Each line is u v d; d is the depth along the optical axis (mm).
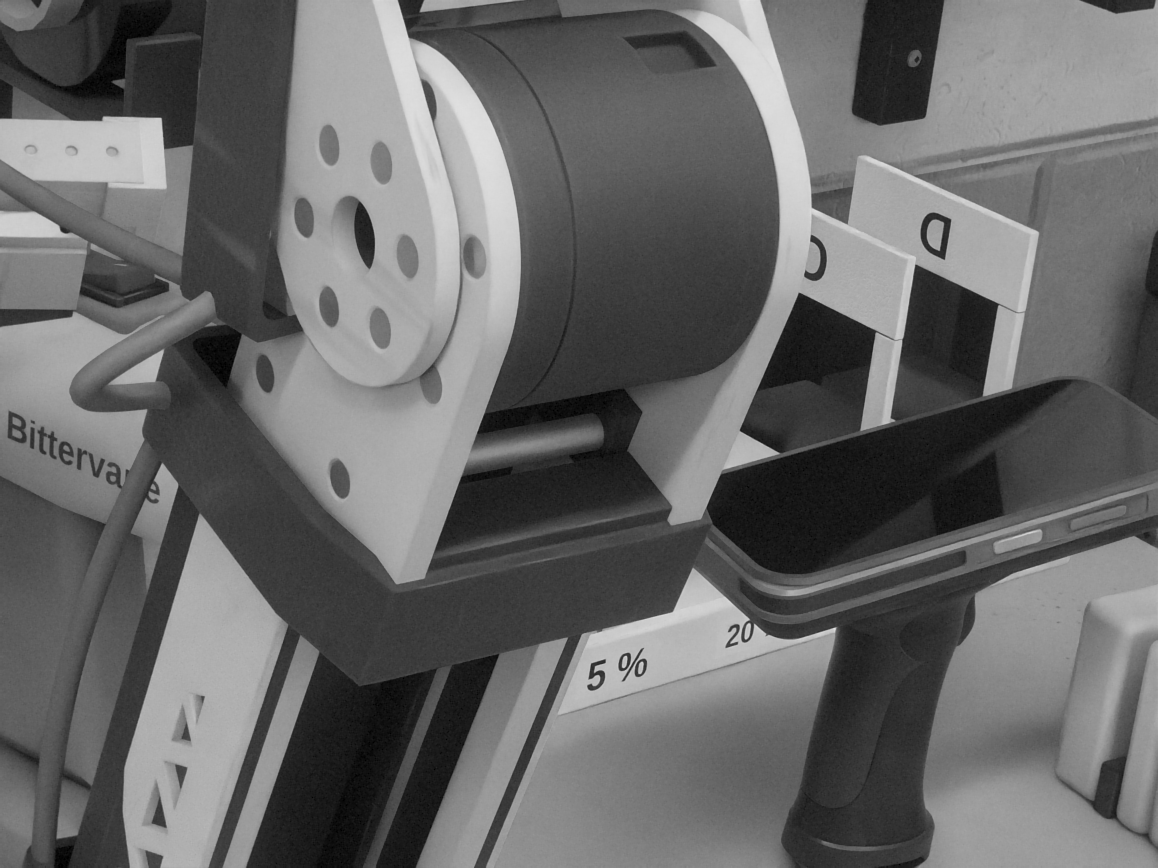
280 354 485
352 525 475
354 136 448
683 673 1193
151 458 508
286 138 463
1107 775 1127
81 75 987
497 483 487
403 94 436
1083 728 1135
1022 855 1101
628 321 453
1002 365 1273
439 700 575
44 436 911
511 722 546
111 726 546
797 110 1355
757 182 459
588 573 491
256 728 505
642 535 493
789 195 463
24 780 978
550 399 464
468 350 442
